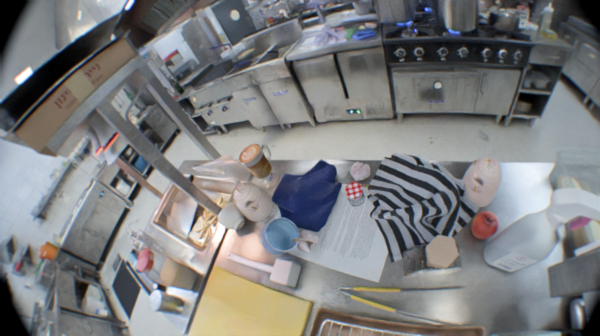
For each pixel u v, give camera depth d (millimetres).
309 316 377
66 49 181
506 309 210
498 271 267
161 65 3652
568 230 206
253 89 1934
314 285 424
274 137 2408
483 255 305
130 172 735
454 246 255
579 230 171
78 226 1850
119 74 300
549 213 137
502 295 232
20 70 689
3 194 915
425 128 1681
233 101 2194
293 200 569
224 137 2906
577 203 94
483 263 295
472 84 1165
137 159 3065
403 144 1671
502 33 799
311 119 2108
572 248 180
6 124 117
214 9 4041
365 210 501
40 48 793
